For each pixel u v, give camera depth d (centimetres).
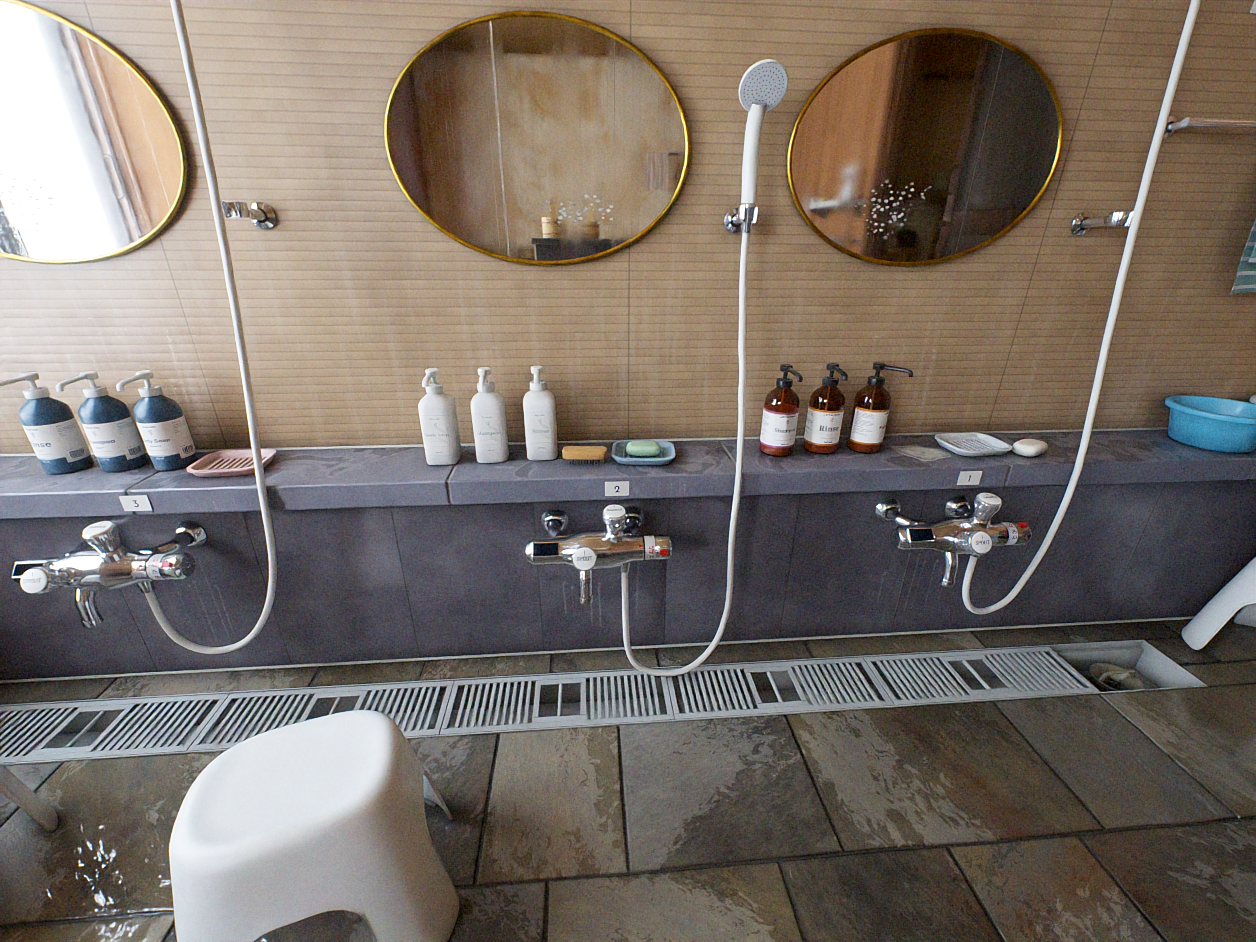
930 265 118.9
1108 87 107.7
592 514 120.1
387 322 114.2
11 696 121.3
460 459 118.9
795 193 109.6
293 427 121.6
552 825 95.6
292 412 120.2
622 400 125.5
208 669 128.2
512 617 129.6
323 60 95.6
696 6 96.9
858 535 128.4
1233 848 92.6
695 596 131.7
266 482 106.9
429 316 114.5
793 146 106.4
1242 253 123.7
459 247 109.6
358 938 80.0
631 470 113.6
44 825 92.1
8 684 124.5
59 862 89.3
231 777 72.3
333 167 102.2
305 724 80.6
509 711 128.6
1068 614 144.5
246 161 100.7
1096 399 114.2
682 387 125.4
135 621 121.4
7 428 116.5
